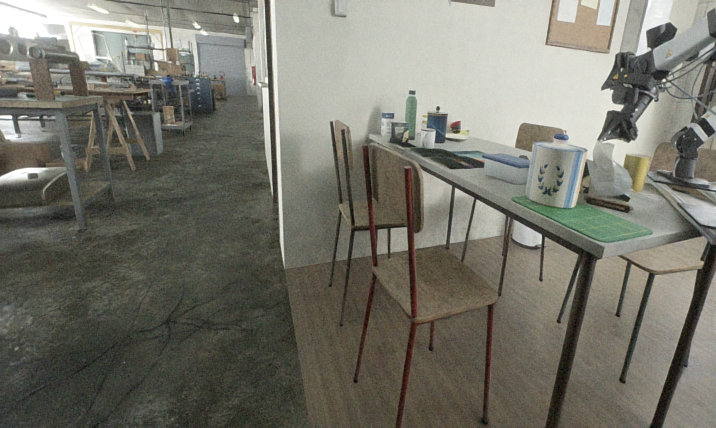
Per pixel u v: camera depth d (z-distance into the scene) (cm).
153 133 477.9
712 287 221.9
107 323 159.5
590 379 143.8
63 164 387.3
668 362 155.7
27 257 210.2
